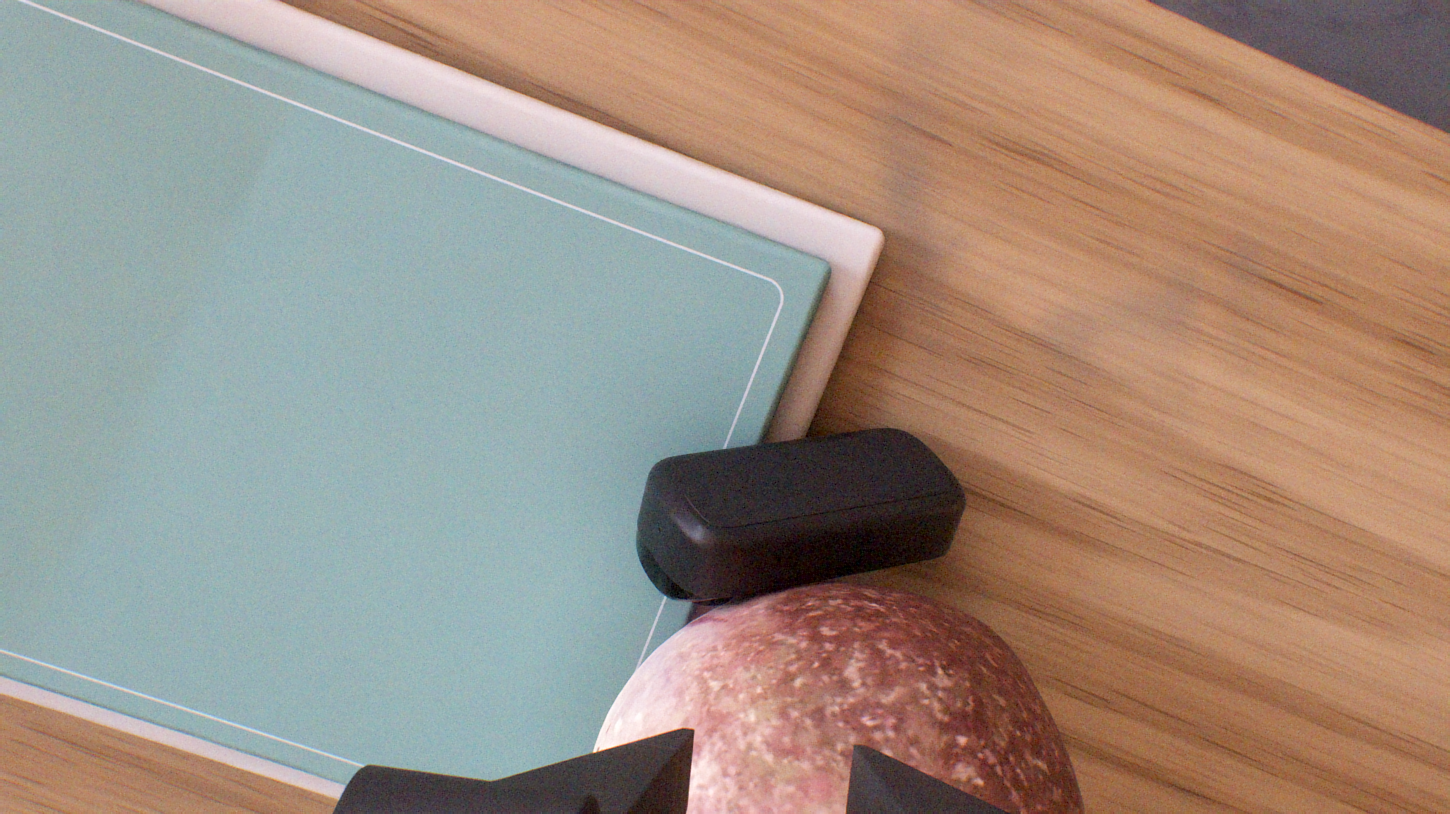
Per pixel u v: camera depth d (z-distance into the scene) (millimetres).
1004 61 316
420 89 311
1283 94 317
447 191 310
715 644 292
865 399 337
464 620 337
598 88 319
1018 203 324
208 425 325
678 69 318
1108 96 318
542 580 334
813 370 326
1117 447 339
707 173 315
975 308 331
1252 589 348
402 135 308
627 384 321
